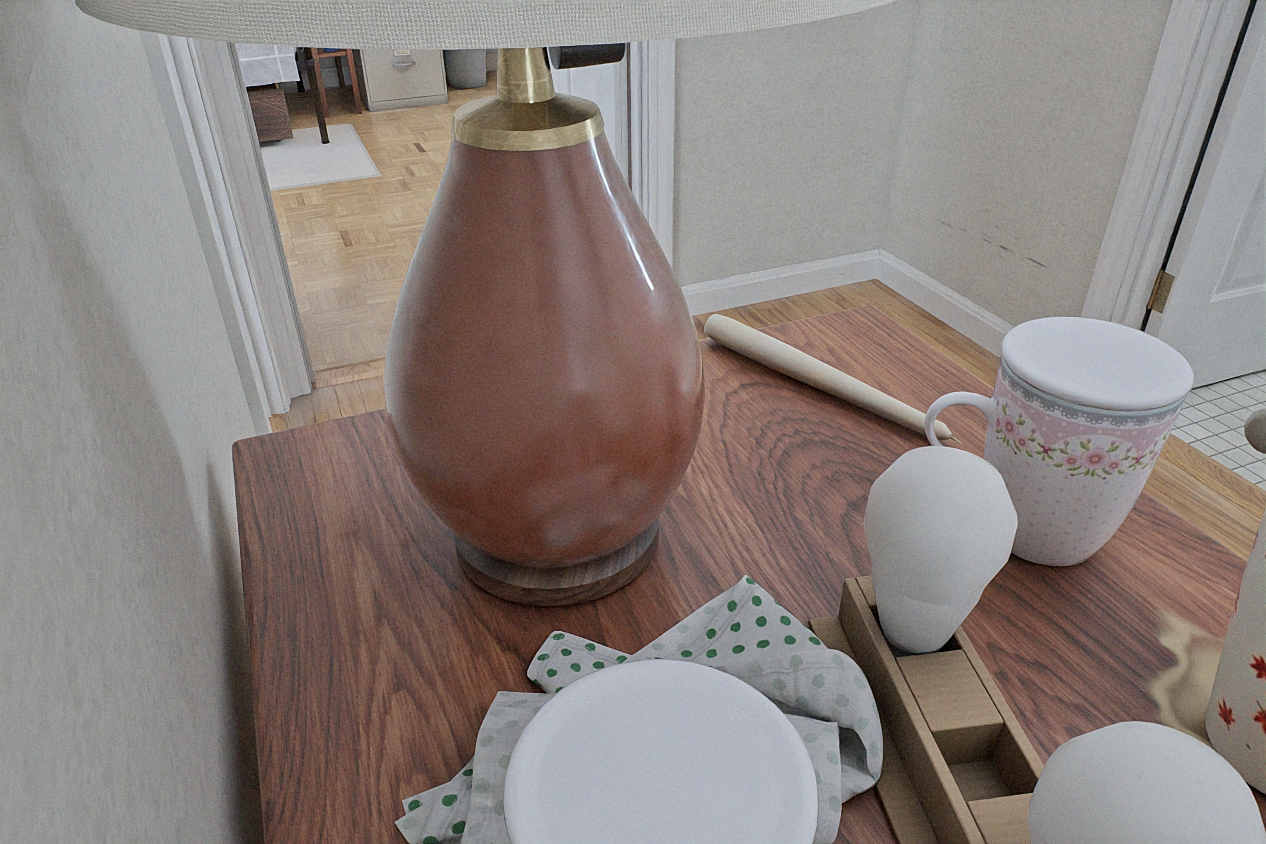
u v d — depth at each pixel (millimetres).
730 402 618
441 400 378
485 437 375
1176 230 1982
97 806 226
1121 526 505
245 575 480
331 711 404
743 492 534
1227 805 232
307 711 405
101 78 519
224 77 1762
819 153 2398
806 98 2299
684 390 405
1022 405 433
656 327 387
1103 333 458
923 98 2345
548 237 358
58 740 211
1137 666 422
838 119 2368
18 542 216
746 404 615
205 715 384
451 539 501
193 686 374
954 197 2320
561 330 363
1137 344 448
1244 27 1753
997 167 2162
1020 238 2144
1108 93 1840
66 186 360
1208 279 1941
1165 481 1847
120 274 432
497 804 349
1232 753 369
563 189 358
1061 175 1994
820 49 2244
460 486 392
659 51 2076
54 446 262
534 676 413
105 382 346
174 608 373
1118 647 431
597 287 367
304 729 397
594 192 366
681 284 2439
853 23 2243
